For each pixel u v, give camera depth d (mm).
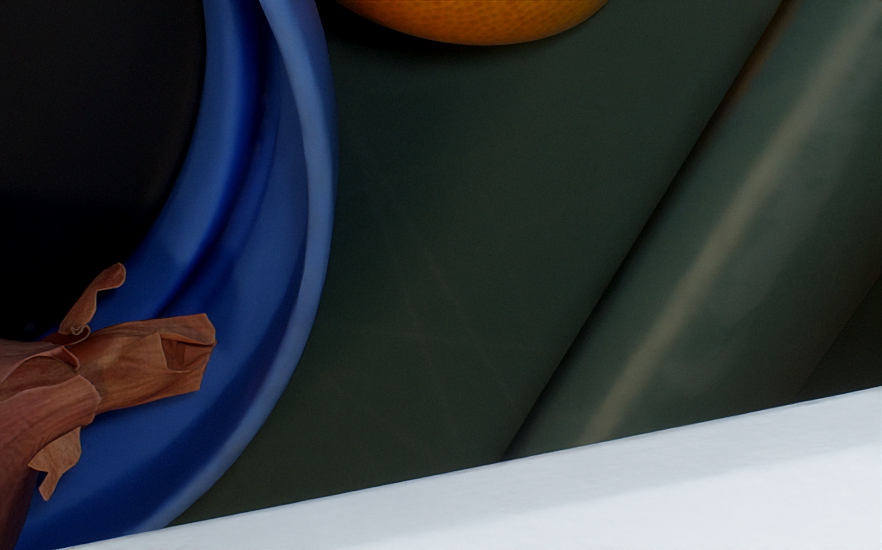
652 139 216
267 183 230
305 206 221
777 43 169
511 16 201
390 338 244
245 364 239
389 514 67
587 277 224
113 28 227
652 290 180
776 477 62
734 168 173
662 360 182
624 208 219
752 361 190
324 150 197
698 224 176
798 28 167
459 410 238
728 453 65
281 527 69
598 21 218
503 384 234
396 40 236
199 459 239
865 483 61
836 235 182
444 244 236
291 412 256
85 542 254
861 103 167
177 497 241
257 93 225
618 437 187
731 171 173
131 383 235
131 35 228
